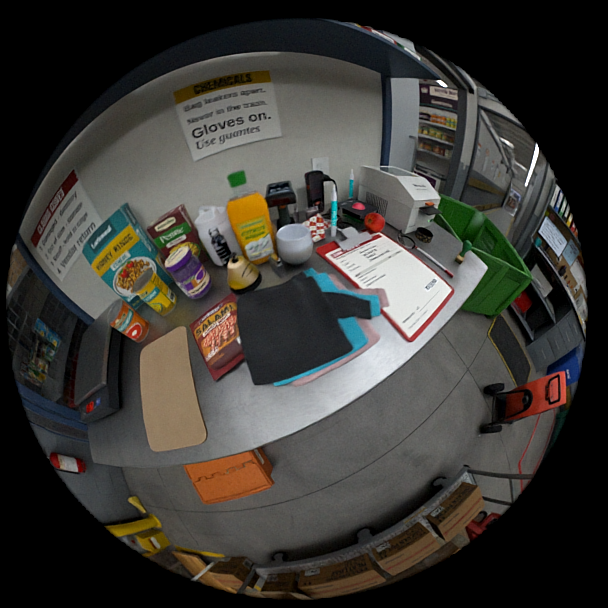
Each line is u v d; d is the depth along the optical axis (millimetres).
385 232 448
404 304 301
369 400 947
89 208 165
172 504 473
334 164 460
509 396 441
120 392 249
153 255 352
